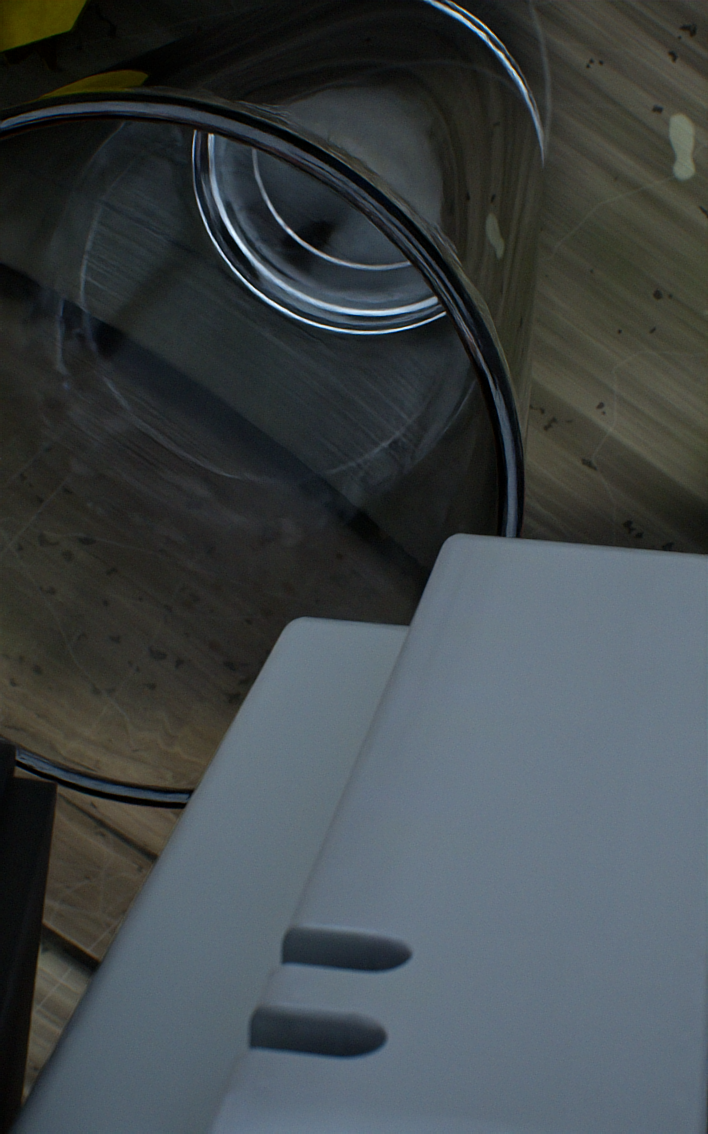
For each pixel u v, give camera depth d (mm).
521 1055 75
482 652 110
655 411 410
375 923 84
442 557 123
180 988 88
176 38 398
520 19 385
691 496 415
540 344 409
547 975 81
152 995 87
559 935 83
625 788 96
